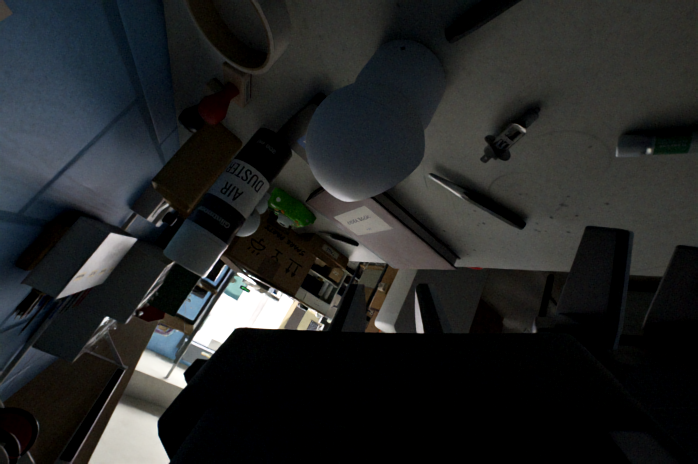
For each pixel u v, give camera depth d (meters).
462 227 0.327
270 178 0.340
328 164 0.145
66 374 0.809
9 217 0.252
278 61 0.239
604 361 0.116
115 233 0.390
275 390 0.054
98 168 0.349
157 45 0.285
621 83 0.131
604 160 0.170
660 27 0.107
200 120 0.309
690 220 0.171
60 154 0.261
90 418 0.677
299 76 0.243
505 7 0.123
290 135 0.306
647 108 0.134
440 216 0.331
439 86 0.171
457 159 0.238
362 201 0.352
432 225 0.358
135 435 2.374
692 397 0.120
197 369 0.078
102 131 0.304
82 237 0.348
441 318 0.094
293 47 0.217
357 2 0.163
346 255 0.692
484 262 0.373
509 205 0.253
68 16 0.173
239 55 0.235
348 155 0.137
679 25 0.104
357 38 0.185
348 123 0.134
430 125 0.221
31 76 0.178
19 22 0.148
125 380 0.969
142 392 2.937
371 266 3.197
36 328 0.508
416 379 0.054
